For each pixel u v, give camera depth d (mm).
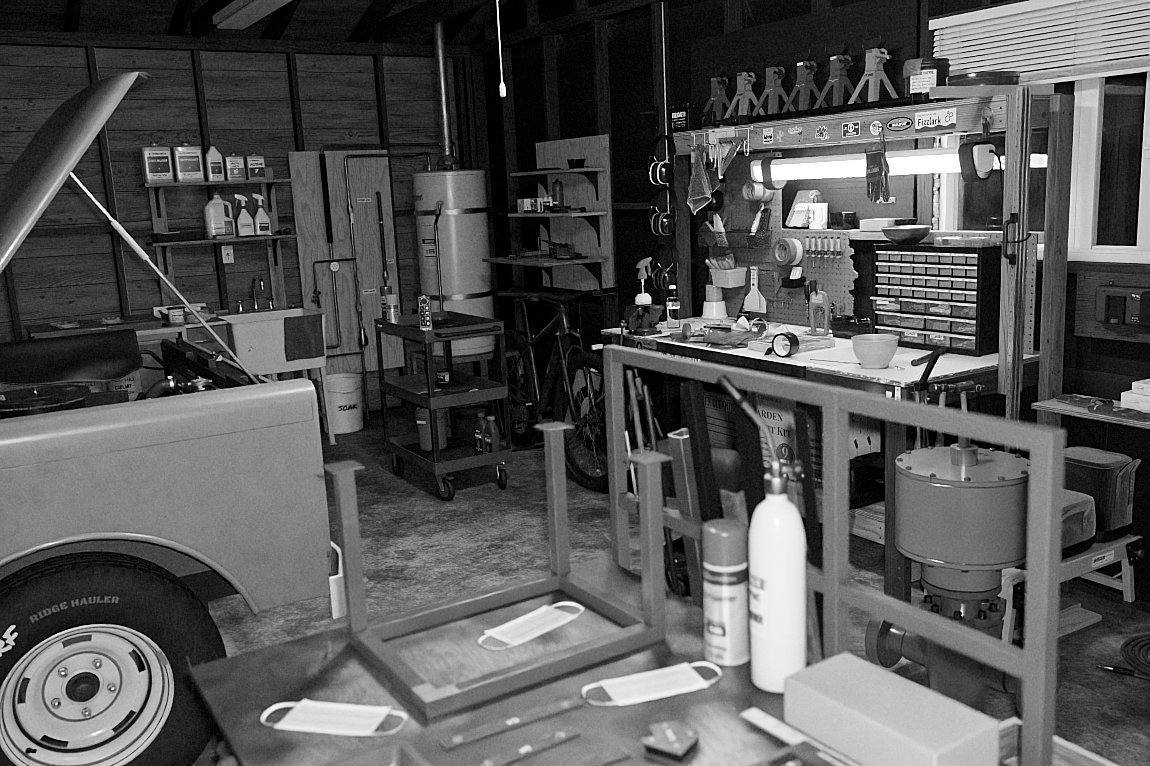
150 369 4175
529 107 7078
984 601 3097
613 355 1864
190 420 2637
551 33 6573
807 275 4722
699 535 1716
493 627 1659
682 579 4009
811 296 4464
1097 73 3554
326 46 6986
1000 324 3632
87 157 6405
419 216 7113
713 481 1714
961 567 2867
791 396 1479
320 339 6582
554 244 6242
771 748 1272
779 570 1370
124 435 2559
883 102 3977
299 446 2795
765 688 1410
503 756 1276
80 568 2613
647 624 1580
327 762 1289
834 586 1455
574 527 4895
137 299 6663
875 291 4177
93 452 2528
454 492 5370
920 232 3994
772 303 4948
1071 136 3643
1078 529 3447
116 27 6624
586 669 1500
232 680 1521
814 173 4415
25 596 2536
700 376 1654
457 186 6986
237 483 2721
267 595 2805
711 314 5165
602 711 1379
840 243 4523
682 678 1457
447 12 6209
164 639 2717
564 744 1303
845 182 4608
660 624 1578
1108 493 3530
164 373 4197
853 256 4627
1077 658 3381
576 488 5524
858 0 4528
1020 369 3639
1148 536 3743
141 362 3925
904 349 4044
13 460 2440
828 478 1435
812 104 4713
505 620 1684
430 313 5389
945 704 1232
